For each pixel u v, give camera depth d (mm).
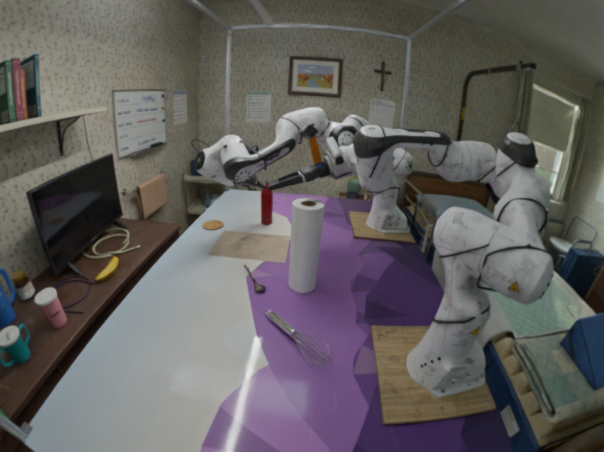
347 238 1158
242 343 624
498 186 549
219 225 1202
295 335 644
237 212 1361
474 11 1279
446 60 1717
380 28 1693
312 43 1830
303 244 739
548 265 278
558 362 529
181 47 1635
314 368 565
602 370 408
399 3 1537
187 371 527
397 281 881
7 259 609
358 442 392
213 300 761
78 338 569
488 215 1689
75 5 637
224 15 1761
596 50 887
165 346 582
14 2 380
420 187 2141
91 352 511
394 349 598
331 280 882
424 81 1841
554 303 892
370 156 584
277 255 1008
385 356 580
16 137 594
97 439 321
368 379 533
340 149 675
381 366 553
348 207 1496
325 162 712
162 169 1756
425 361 490
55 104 745
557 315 814
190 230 1158
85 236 900
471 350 443
